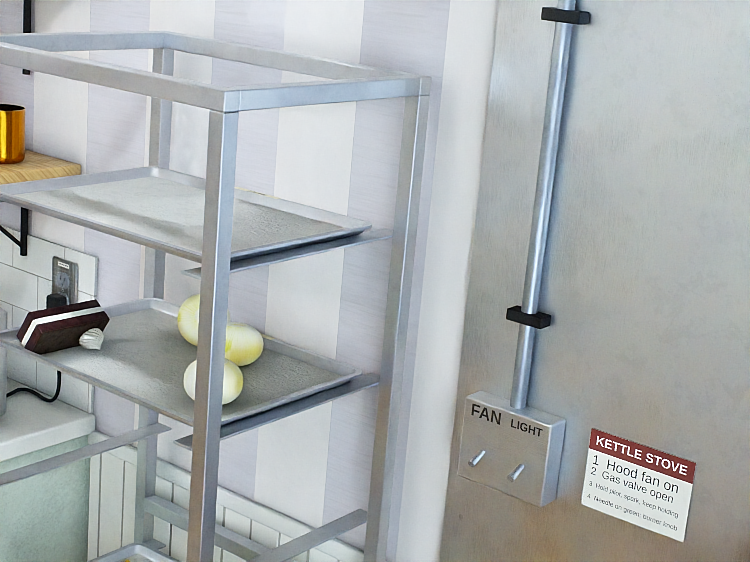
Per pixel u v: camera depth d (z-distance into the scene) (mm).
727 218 1587
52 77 2361
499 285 1809
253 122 2072
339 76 1866
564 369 1765
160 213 1847
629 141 1652
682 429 1670
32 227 2466
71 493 2443
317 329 2057
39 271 2462
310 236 1737
